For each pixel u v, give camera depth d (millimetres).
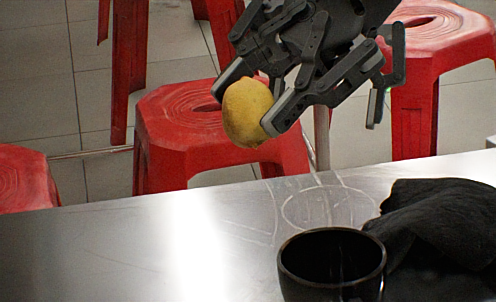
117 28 3049
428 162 1411
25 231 1328
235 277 1225
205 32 3792
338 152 3053
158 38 3770
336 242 1168
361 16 981
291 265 1155
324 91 954
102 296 1210
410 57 2447
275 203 1349
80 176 3021
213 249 1274
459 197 1223
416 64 2449
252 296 1195
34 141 3203
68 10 4027
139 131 2296
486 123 3143
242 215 1330
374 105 1189
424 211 1198
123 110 3091
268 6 1033
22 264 1270
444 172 1388
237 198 1363
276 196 1362
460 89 3329
